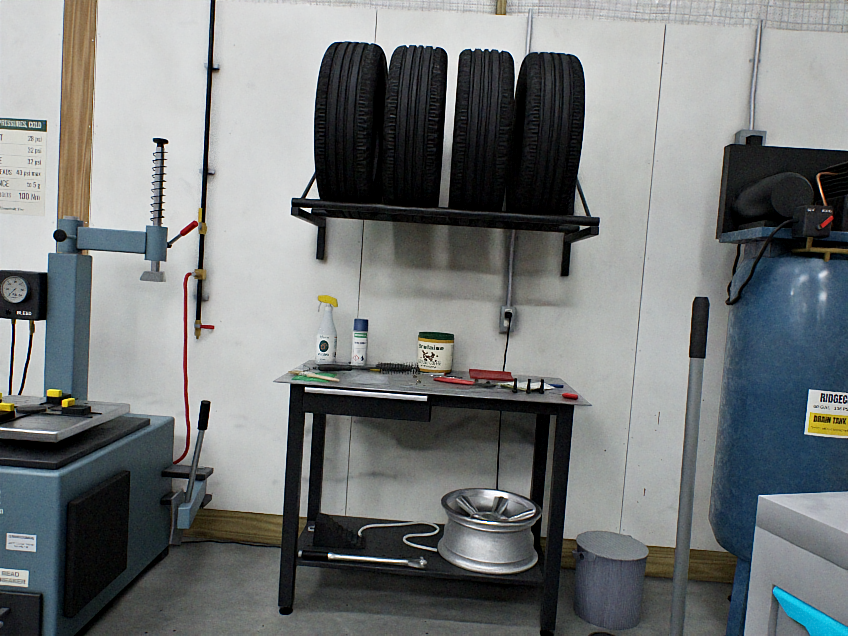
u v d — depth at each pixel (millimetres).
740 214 2407
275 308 2854
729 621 2324
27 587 1926
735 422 2314
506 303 2780
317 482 2761
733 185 2469
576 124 2111
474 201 2257
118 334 2892
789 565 489
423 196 2269
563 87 2127
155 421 2602
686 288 2773
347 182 2238
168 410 2903
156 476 2569
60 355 2564
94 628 2170
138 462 2403
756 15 2815
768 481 2202
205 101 2812
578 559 2488
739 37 2701
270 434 2890
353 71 2159
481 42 2747
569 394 2276
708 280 2767
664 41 2716
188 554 2768
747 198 2335
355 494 2890
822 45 2689
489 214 2269
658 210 2758
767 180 2240
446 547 2459
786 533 493
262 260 2844
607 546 2473
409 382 2362
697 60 2714
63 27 2823
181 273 2863
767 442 2204
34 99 2844
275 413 2883
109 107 2832
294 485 2304
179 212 2847
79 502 1964
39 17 2821
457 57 2755
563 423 2249
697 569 2847
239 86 2802
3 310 2516
